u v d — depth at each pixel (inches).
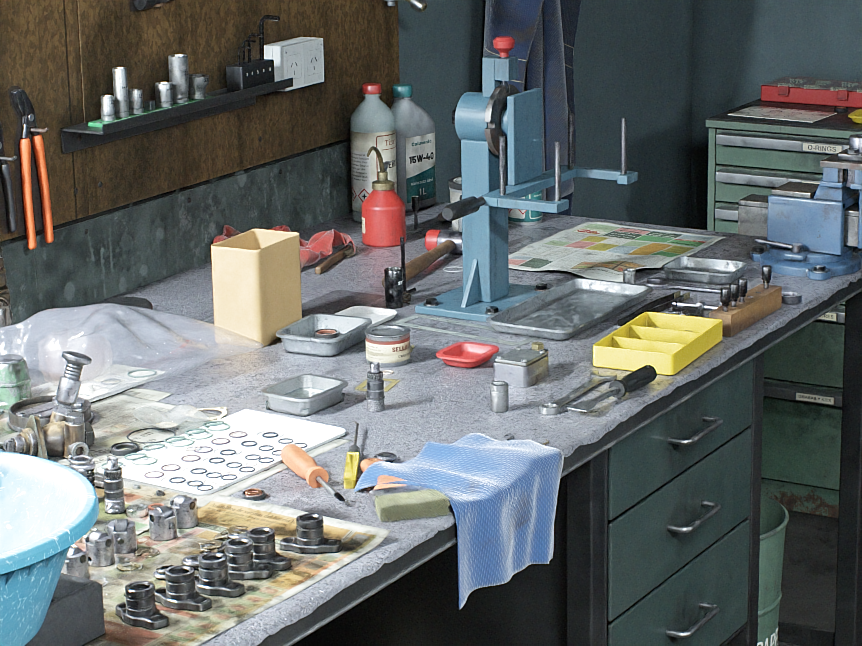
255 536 96.99
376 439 114.72
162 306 141.82
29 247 135.18
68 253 140.26
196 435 115.16
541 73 183.55
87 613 89.37
